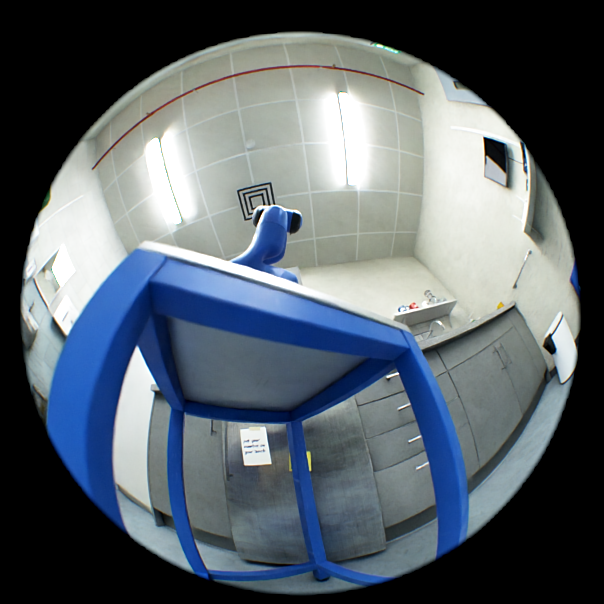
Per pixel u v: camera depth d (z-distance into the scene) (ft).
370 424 1.805
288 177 4.983
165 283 0.334
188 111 2.044
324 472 1.386
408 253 7.825
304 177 5.043
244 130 3.386
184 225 5.450
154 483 1.082
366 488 1.153
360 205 5.978
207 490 1.248
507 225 1.947
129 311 0.244
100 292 0.202
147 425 2.046
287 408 1.535
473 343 2.175
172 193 4.332
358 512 0.937
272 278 0.550
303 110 3.041
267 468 1.466
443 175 3.715
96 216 2.751
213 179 4.501
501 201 1.770
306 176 5.021
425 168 4.423
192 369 0.834
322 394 1.250
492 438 0.935
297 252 7.277
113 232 4.121
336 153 4.402
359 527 0.766
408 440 1.524
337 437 1.667
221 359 0.785
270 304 0.469
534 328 1.522
